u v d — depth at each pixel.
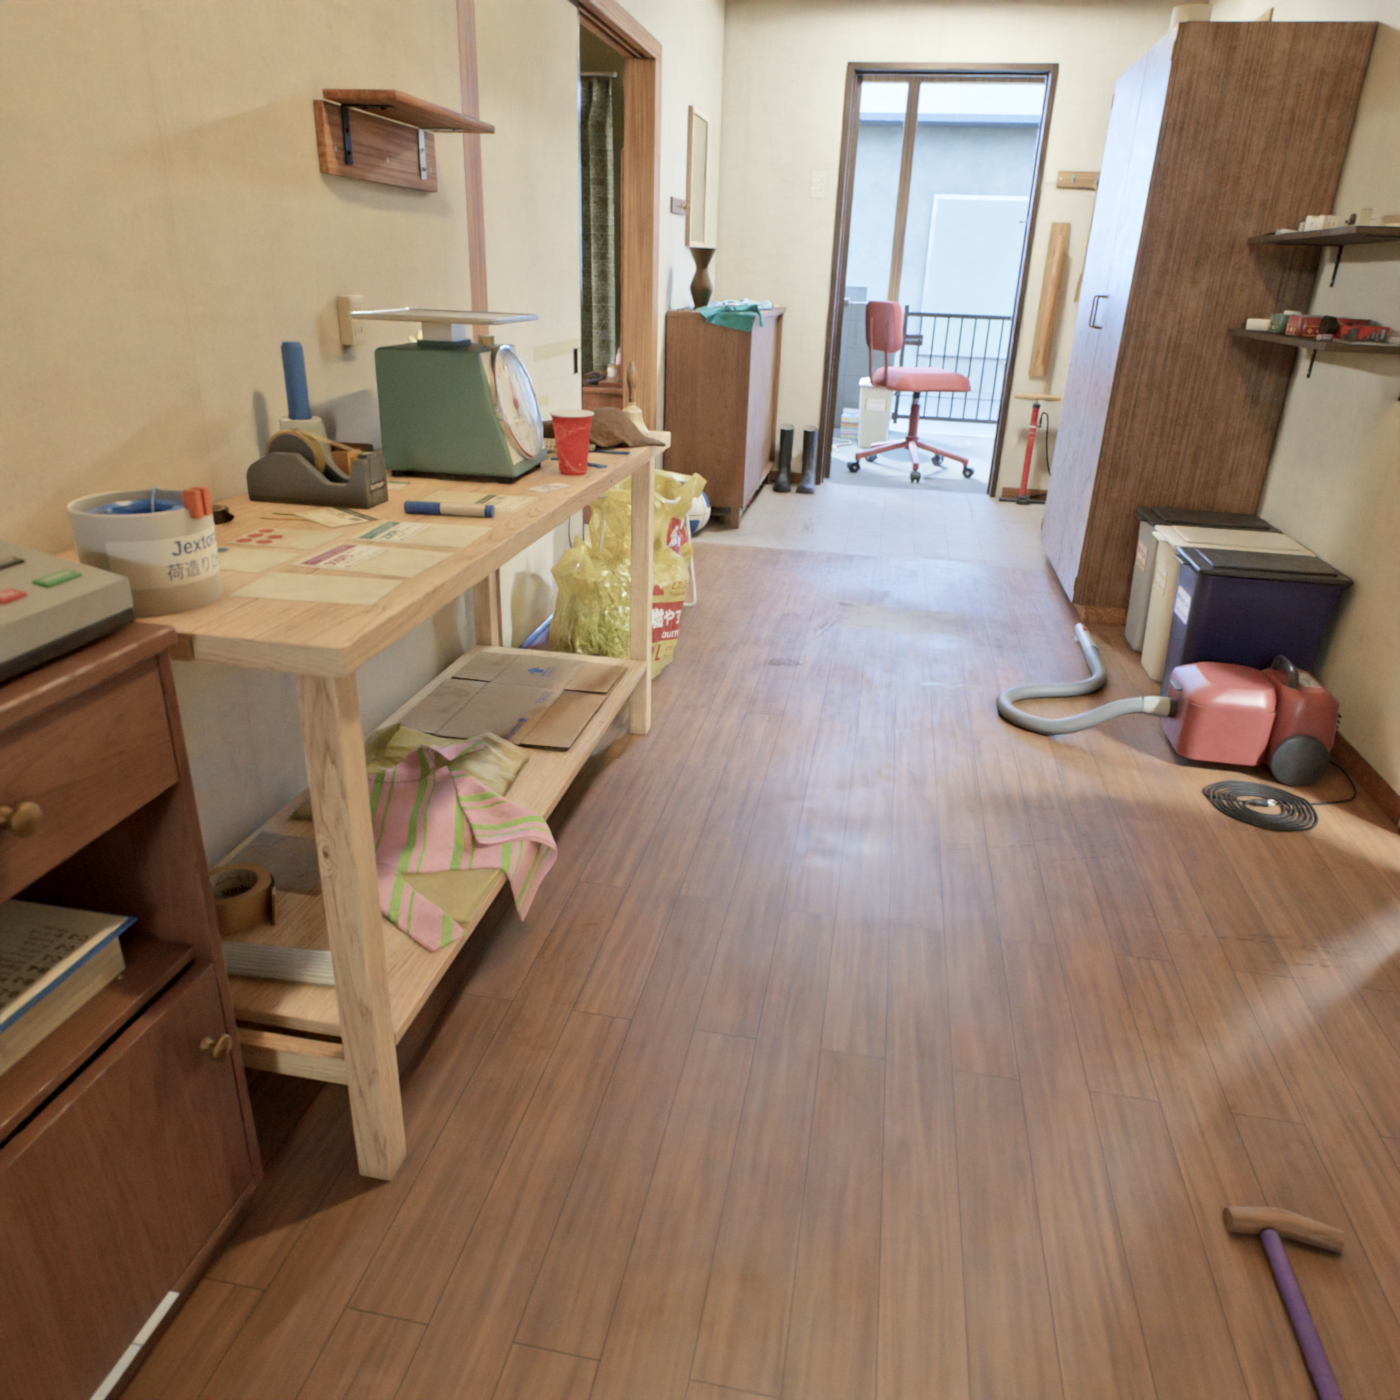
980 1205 1.334
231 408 1.602
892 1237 1.285
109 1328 1.018
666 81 4.054
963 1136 1.440
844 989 1.727
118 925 1.053
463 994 1.680
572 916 1.892
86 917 1.063
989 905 1.974
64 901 1.134
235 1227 1.260
